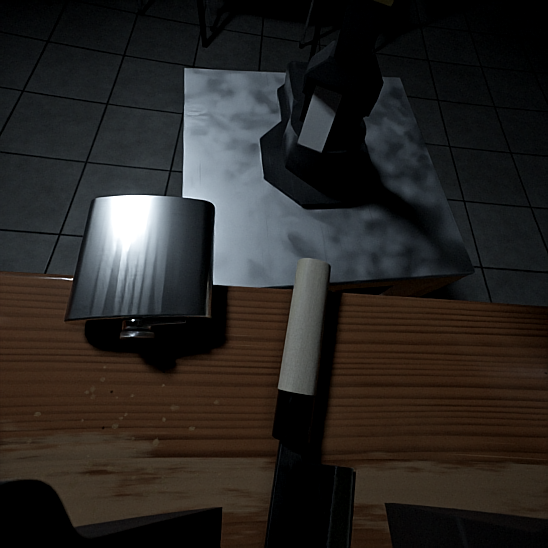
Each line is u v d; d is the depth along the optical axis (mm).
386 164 524
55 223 1205
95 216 200
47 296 198
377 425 193
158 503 164
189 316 182
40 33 1609
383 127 561
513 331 232
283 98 544
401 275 440
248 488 171
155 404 182
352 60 322
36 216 1207
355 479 180
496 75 1998
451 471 188
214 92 540
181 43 1735
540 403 213
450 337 223
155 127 1467
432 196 508
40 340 188
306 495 167
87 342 190
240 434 181
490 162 1671
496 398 210
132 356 190
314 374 182
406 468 186
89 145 1375
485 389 211
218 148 490
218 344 200
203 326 204
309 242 442
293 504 164
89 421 174
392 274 439
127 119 1464
